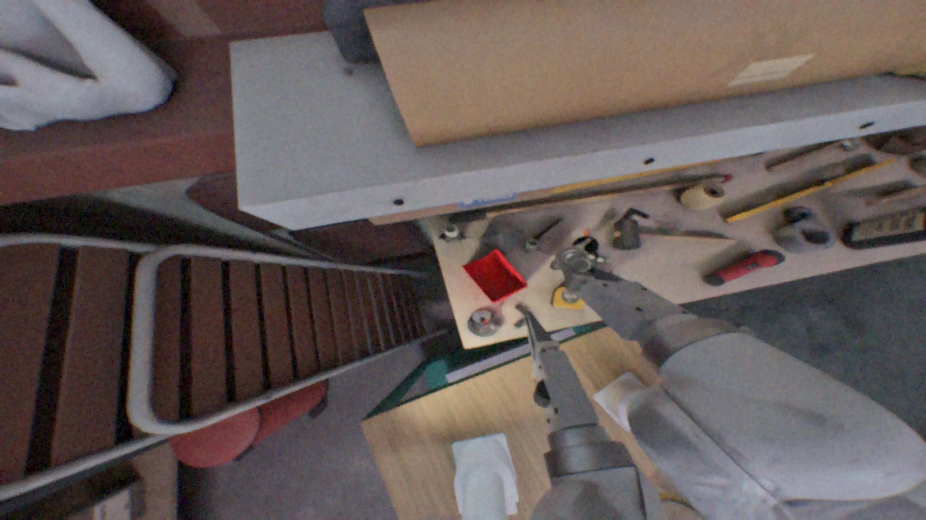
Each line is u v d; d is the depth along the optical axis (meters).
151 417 0.359
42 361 0.322
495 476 0.489
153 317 0.399
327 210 0.264
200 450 0.804
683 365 0.165
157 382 0.400
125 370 0.393
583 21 0.161
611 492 0.175
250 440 0.835
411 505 0.551
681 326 0.182
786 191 0.735
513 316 0.617
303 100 0.267
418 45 0.154
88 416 0.336
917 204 0.729
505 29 0.157
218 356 0.478
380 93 0.272
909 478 0.102
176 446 0.813
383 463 0.573
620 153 0.266
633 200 0.718
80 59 0.233
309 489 1.124
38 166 0.258
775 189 0.736
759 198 0.727
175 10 0.272
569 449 0.206
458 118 0.192
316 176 0.240
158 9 0.268
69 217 0.603
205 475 1.134
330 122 0.259
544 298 0.631
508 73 0.170
